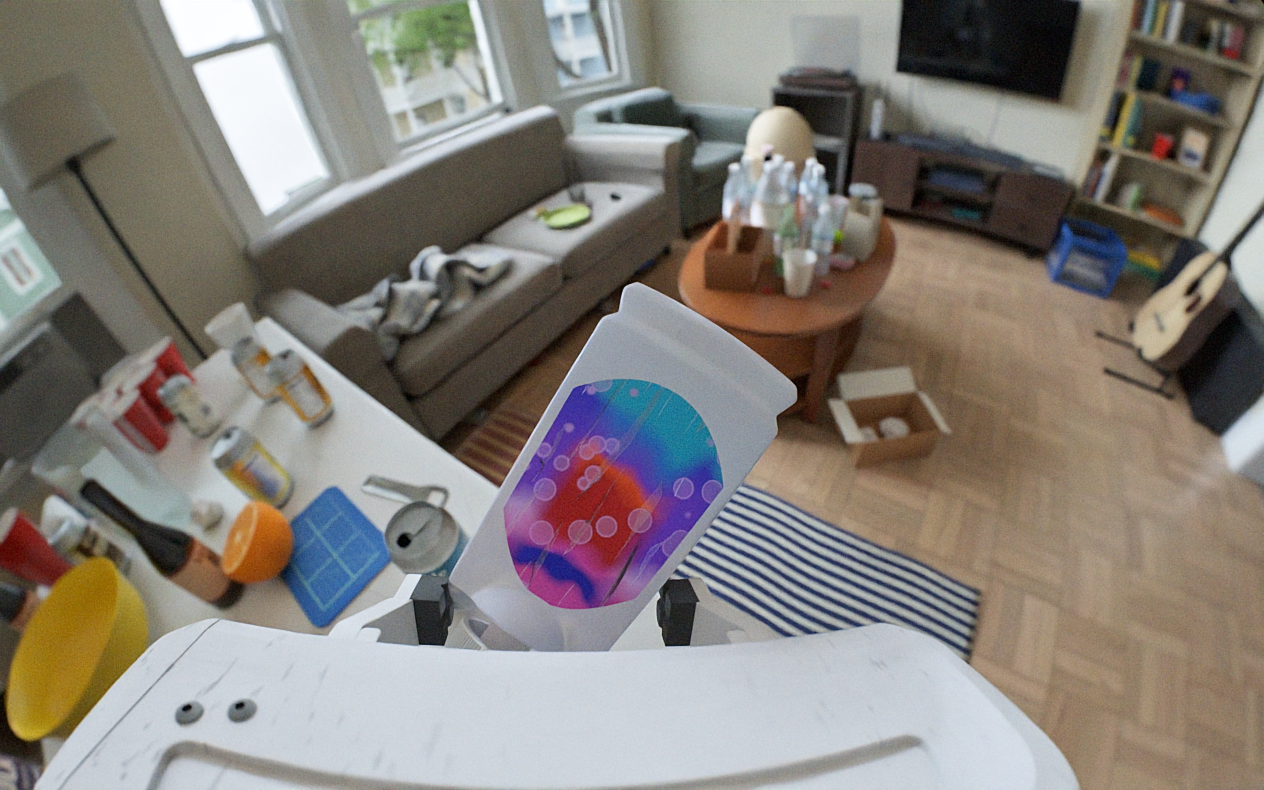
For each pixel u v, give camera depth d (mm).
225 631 82
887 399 1342
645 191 2027
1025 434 1259
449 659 90
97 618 404
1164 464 1034
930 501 1174
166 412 734
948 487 1192
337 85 1762
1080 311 1649
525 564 131
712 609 130
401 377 1317
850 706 79
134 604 378
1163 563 833
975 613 918
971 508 1128
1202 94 1036
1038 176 1721
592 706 81
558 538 133
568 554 132
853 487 1259
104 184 967
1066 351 1487
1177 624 711
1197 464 990
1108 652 745
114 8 741
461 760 65
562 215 1921
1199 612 702
